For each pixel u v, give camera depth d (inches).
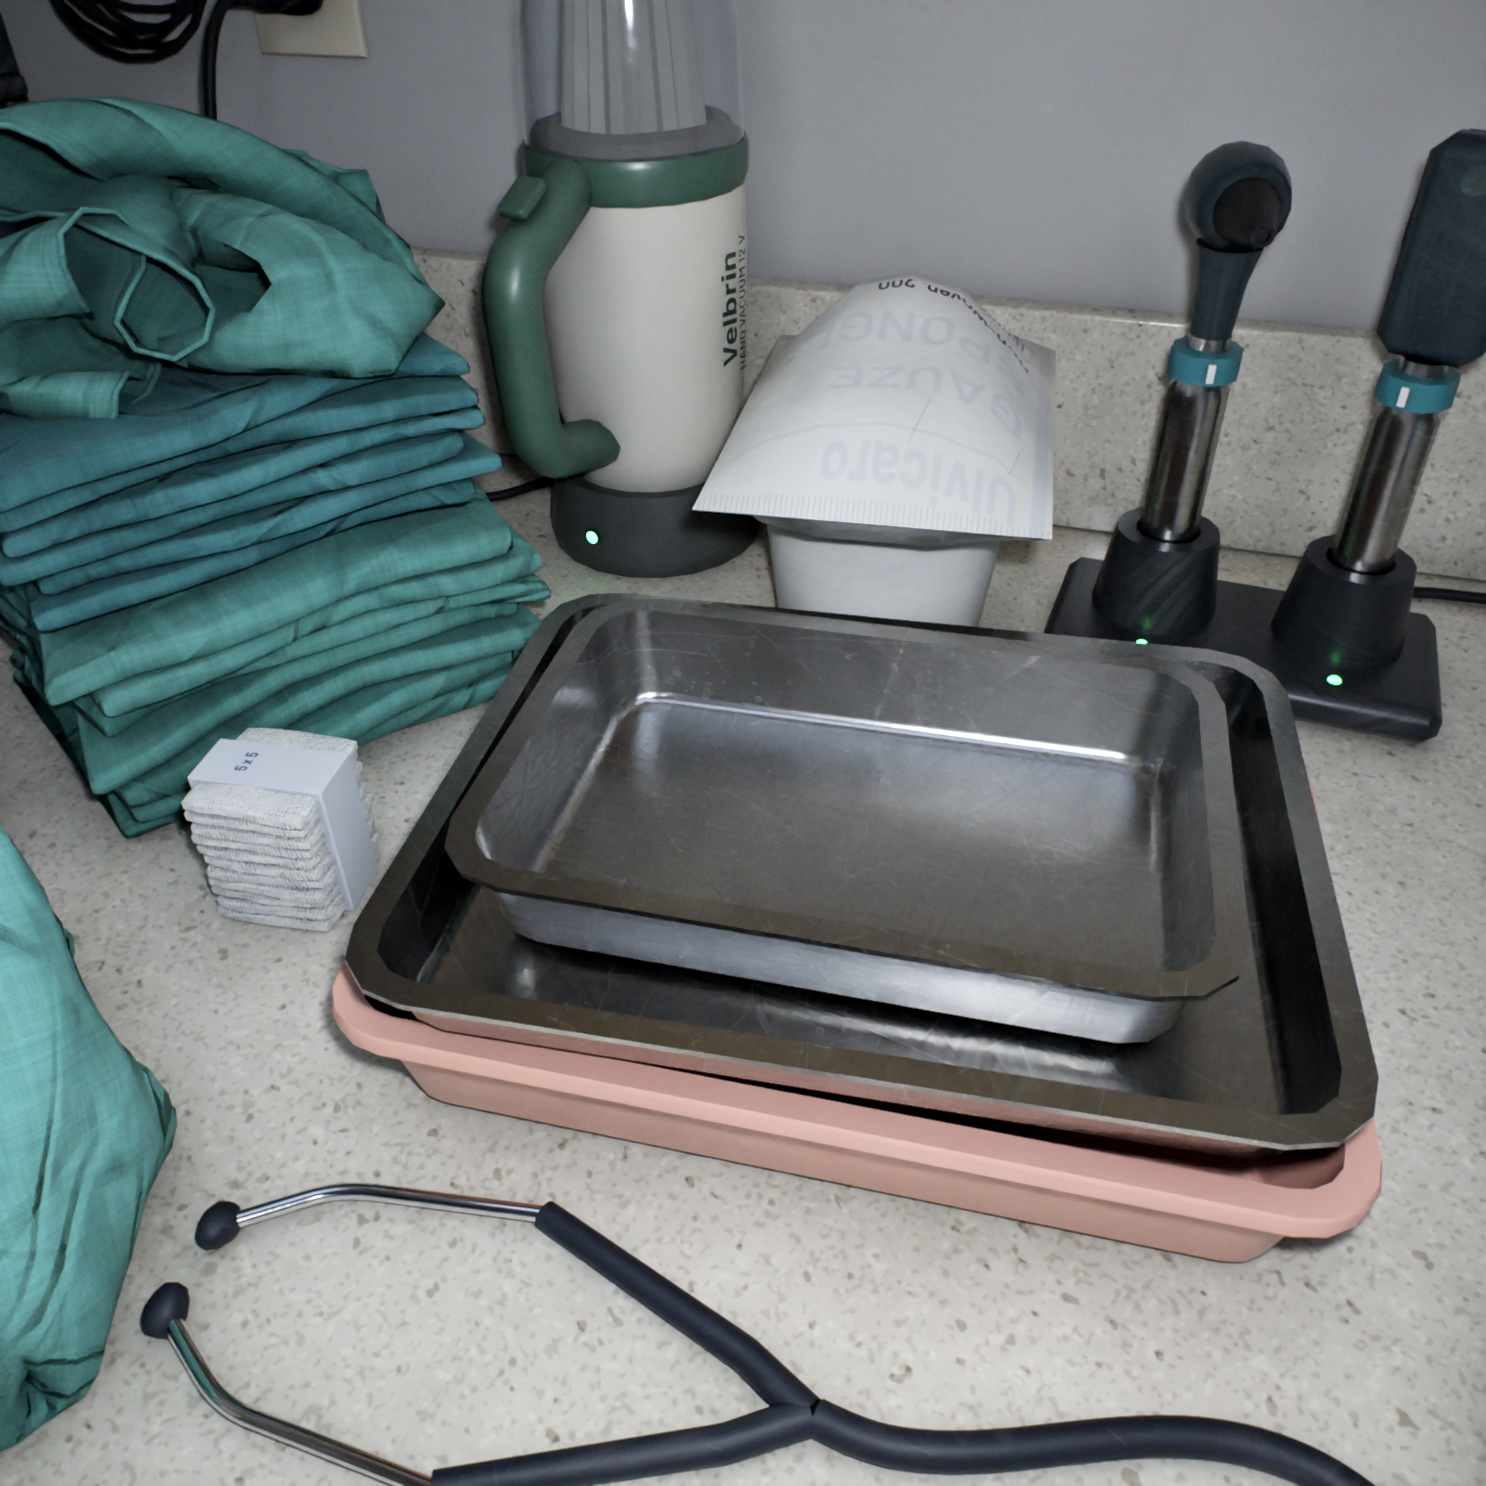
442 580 21.82
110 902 19.82
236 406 18.96
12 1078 12.56
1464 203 18.94
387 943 14.72
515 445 24.31
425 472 20.64
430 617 22.50
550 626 19.82
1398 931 18.94
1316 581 22.77
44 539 18.56
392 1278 14.77
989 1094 12.69
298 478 19.91
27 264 17.82
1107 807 17.69
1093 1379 13.73
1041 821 17.47
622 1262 14.45
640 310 24.28
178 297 19.68
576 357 25.35
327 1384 13.80
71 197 19.05
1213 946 13.50
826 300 27.67
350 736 21.98
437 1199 15.22
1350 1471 12.61
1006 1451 12.77
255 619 20.08
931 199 26.52
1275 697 18.03
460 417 20.52
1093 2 23.60
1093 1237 15.06
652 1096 14.22
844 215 27.25
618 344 24.74
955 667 18.37
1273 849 16.22
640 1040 13.29
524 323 22.63
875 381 20.15
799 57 25.69
